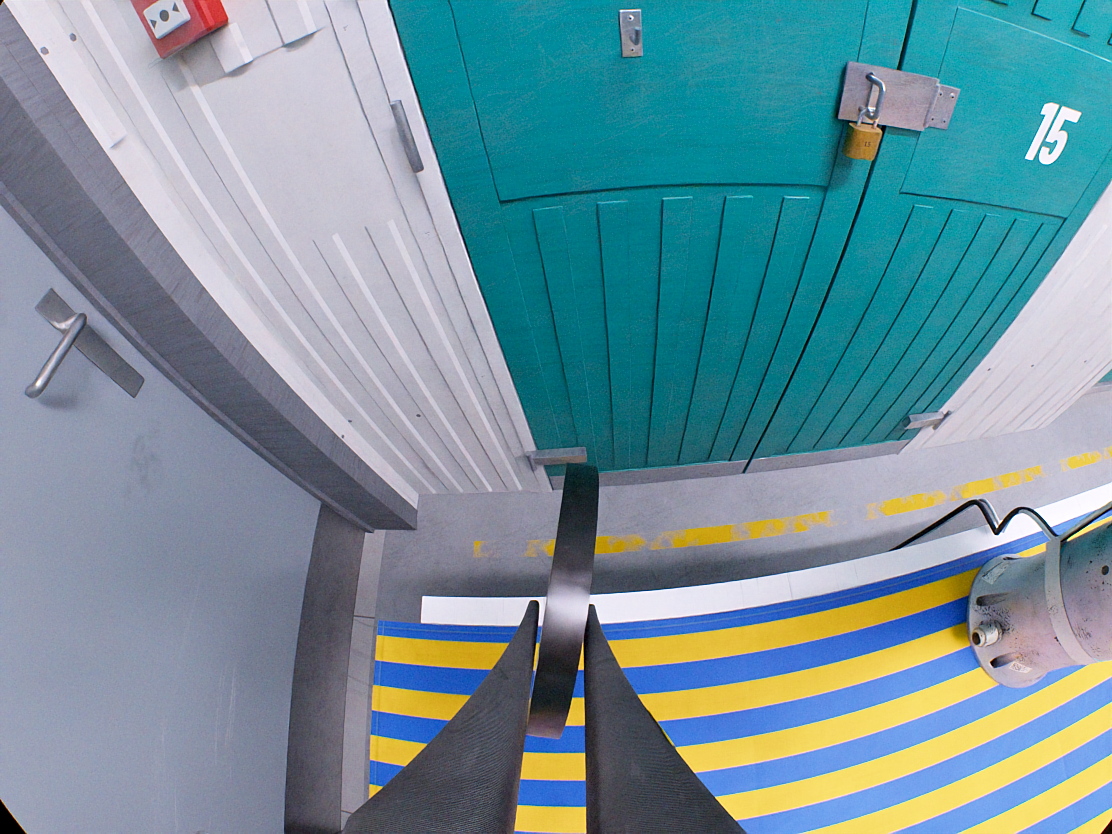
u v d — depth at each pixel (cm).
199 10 24.7
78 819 23.7
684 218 54.7
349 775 85.8
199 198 45.9
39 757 22.9
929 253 55.8
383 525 124.6
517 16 33.5
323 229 54.6
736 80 38.4
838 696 31.8
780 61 35.8
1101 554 18.5
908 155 42.4
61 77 23.6
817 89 37.8
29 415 33.2
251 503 80.4
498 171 48.9
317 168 46.6
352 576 115.9
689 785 6.2
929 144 40.3
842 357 78.7
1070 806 17.1
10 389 30.5
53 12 19.7
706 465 117.1
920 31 28.9
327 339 73.3
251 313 65.9
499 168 48.6
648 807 5.7
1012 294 60.4
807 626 36.5
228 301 59.3
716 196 52.0
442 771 6.3
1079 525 22.8
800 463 119.1
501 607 42.3
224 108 36.9
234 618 68.3
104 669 37.1
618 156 47.5
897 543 104.0
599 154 47.3
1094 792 16.8
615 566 114.8
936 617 33.5
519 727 8.2
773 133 43.4
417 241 57.2
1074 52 23.5
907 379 85.4
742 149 45.6
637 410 94.3
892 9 27.8
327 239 55.3
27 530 30.9
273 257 56.7
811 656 34.7
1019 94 30.6
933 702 28.7
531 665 10.7
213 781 48.3
